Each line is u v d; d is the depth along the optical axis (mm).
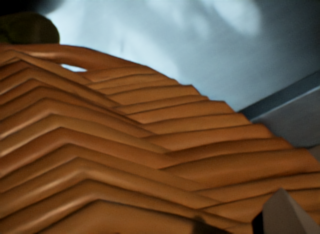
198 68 762
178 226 131
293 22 700
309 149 1974
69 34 751
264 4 689
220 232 134
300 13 691
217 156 164
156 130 187
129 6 713
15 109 182
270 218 91
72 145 150
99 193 134
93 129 168
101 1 713
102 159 151
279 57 736
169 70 770
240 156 165
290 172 167
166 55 755
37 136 165
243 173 163
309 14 690
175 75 775
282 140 175
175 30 728
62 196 134
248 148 173
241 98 787
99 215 126
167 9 709
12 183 148
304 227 84
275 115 1904
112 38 747
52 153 150
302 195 149
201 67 761
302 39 714
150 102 206
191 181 157
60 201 133
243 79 766
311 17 693
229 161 164
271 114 1903
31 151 157
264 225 91
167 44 743
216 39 729
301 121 1907
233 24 712
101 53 245
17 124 173
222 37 726
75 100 185
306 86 1837
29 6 730
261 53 735
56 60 240
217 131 180
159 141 178
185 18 715
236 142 173
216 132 180
